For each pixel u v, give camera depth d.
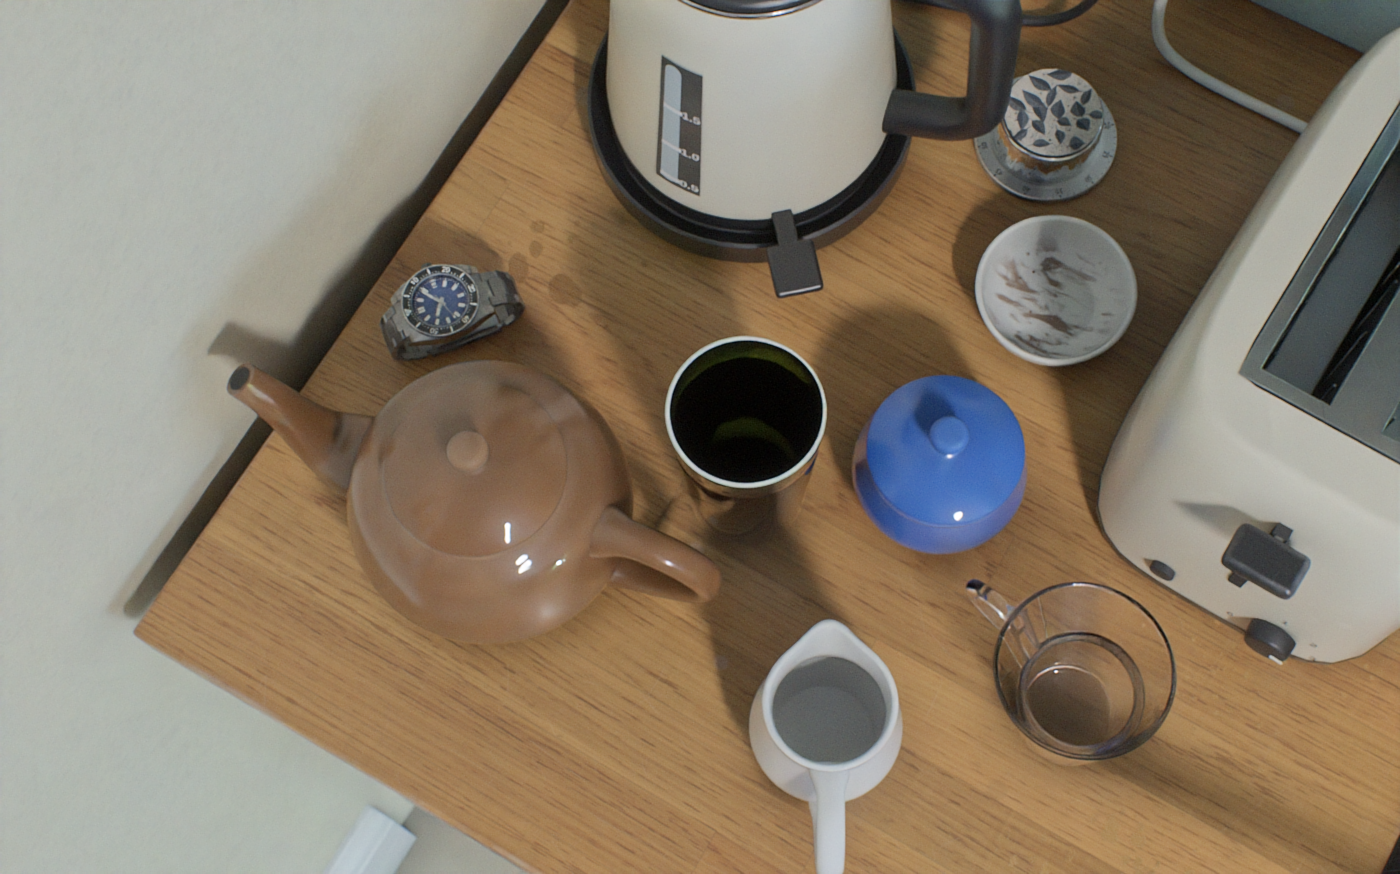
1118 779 0.991
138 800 1.217
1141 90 1.110
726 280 1.078
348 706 1.008
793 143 0.989
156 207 0.867
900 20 1.126
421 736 1.003
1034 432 1.048
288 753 1.446
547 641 1.017
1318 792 0.987
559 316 1.073
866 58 0.968
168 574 1.081
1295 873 0.975
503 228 1.090
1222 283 0.875
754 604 1.021
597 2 1.133
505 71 1.155
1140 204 1.088
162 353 0.942
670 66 0.944
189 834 1.337
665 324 1.070
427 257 1.085
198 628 1.022
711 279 1.078
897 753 0.953
